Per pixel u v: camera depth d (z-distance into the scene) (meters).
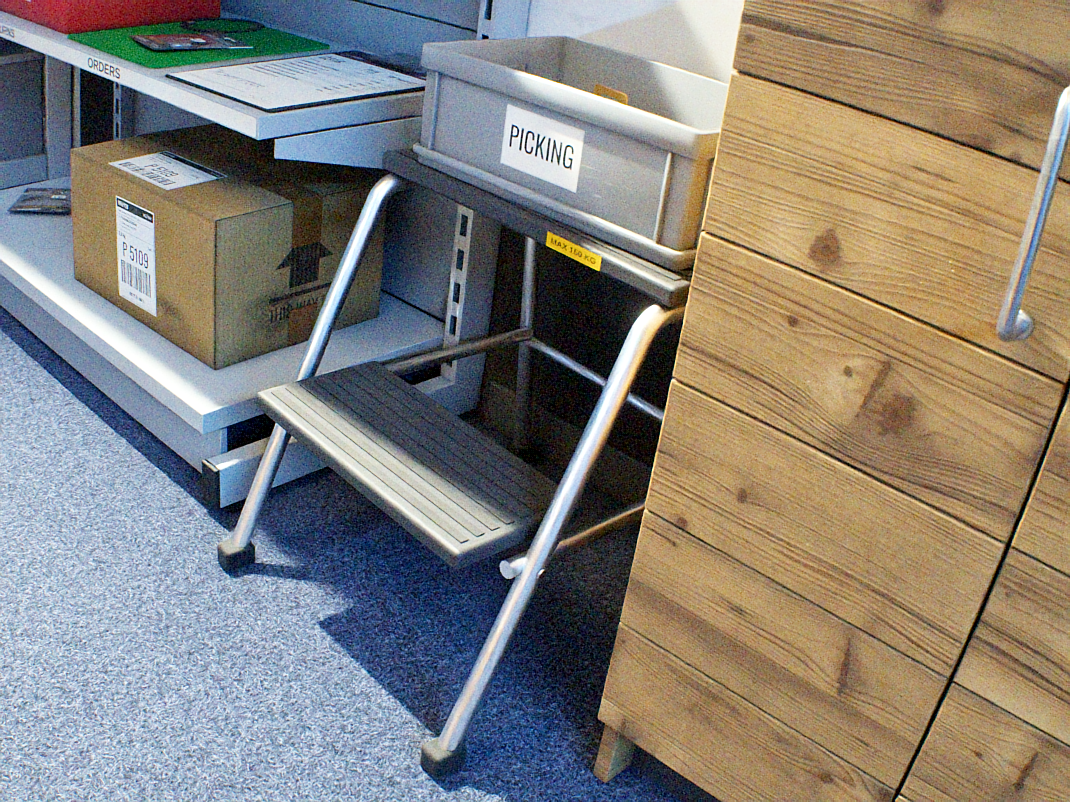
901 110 0.665
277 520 1.406
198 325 1.433
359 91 1.355
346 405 1.189
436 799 1.033
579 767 1.092
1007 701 0.721
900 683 0.781
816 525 0.798
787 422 0.792
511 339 1.444
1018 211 0.631
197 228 1.373
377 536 1.403
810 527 0.802
